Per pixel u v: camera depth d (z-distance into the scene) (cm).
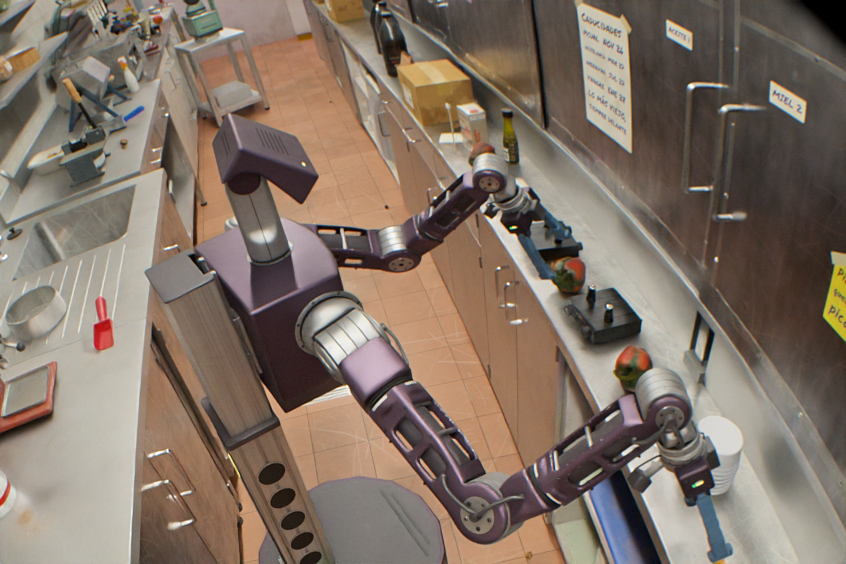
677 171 88.8
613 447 78.7
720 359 100.9
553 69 117.7
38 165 243.4
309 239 108.5
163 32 380.7
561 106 123.9
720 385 103.8
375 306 278.5
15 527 136.9
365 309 279.0
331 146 375.9
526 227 114.7
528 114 144.1
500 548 205.8
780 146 57.3
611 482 151.4
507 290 152.2
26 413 151.5
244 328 113.7
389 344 98.7
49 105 290.8
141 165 225.4
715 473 95.2
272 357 109.2
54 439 148.0
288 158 88.3
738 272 81.8
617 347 120.7
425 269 284.5
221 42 380.1
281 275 104.5
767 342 80.4
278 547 166.4
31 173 257.6
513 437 212.1
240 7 524.1
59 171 247.6
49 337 171.9
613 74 93.1
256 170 86.5
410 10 207.8
